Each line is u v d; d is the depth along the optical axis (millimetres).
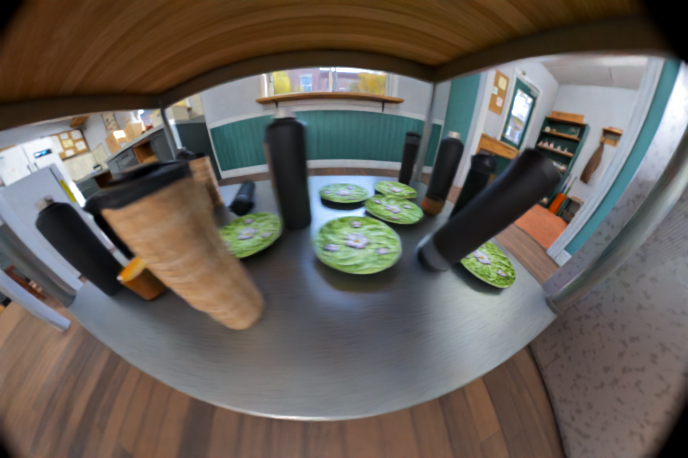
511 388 162
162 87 268
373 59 359
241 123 1448
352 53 346
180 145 1052
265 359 140
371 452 144
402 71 382
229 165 1779
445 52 239
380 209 409
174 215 69
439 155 376
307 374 130
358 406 103
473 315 167
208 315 174
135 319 133
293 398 109
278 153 234
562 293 111
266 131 214
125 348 92
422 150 600
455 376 110
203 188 364
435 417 179
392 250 267
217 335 153
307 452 146
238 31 177
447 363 124
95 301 119
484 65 180
